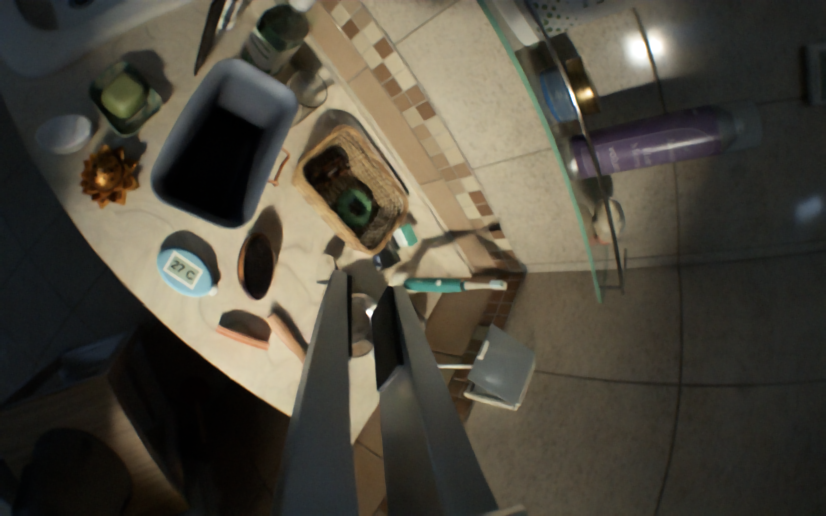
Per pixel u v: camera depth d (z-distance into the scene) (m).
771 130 0.167
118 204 0.297
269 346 0.439
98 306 0.729
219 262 0.400
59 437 0.230
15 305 0.460
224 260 0.406
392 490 0.059
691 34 0.181
